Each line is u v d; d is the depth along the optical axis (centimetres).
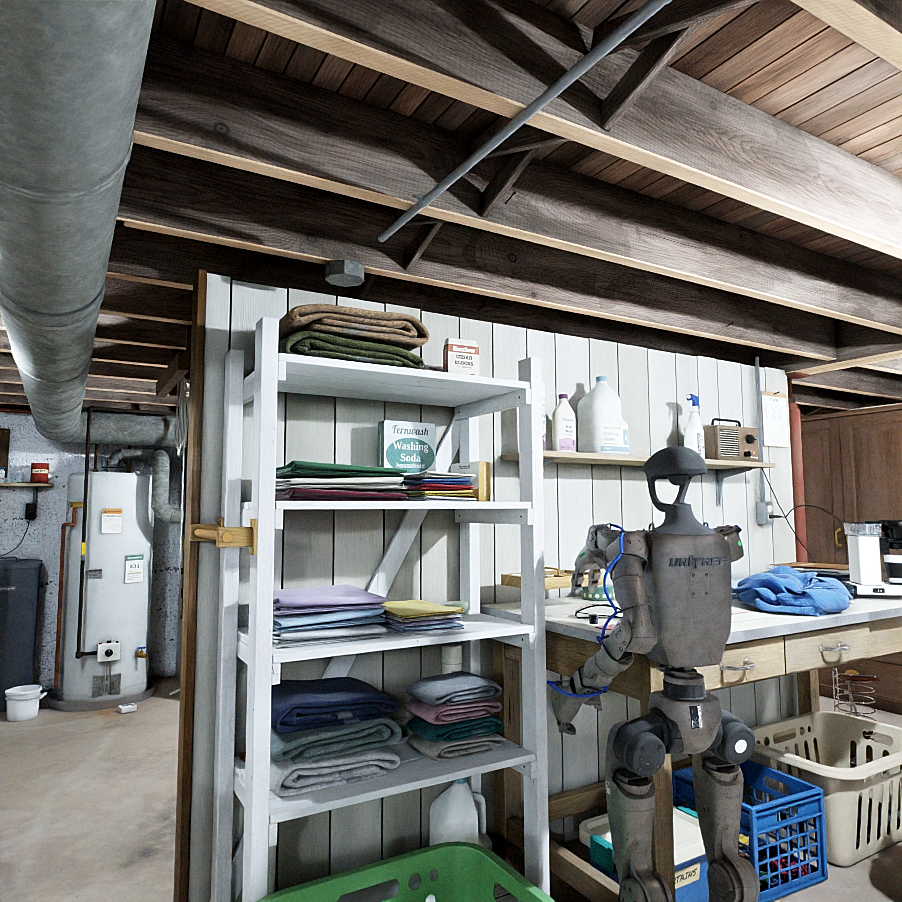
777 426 313.0
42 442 443.7
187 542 180.4
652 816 143.2
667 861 158.9
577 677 146.1
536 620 182.7
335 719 159.7
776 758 230.9
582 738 240.5
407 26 100.6
